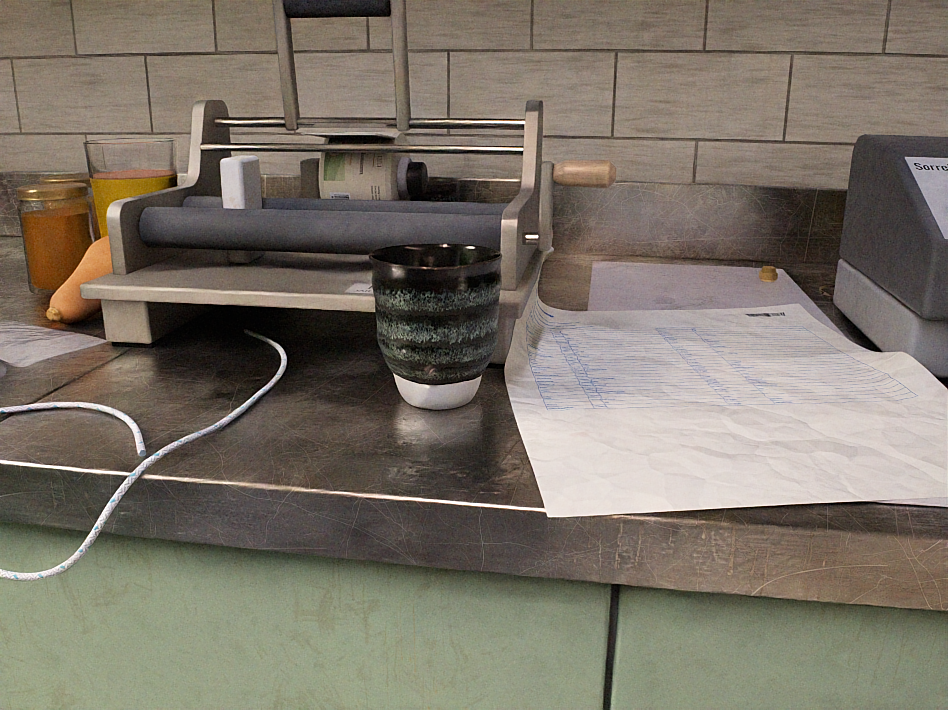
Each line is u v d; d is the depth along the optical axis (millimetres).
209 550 461
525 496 415
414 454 462
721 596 418
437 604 447
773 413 516
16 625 504
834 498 407
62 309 693
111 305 633
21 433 485
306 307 597
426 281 481
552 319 724
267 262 699
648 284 858
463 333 496
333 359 622
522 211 619
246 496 428
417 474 438
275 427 497
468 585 440
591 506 404
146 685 501
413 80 1005
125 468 442
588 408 523
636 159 990
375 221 633
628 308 763
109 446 468
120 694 507
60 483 446
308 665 475
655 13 938
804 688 426
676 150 980
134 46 1048
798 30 918
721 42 935
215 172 792
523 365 599
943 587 381
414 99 1012
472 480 432
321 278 641
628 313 744
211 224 652
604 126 985
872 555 382
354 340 669
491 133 1009
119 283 623
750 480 427
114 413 508
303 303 596
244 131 1059
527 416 513
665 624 428
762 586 396
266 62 1027
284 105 761
